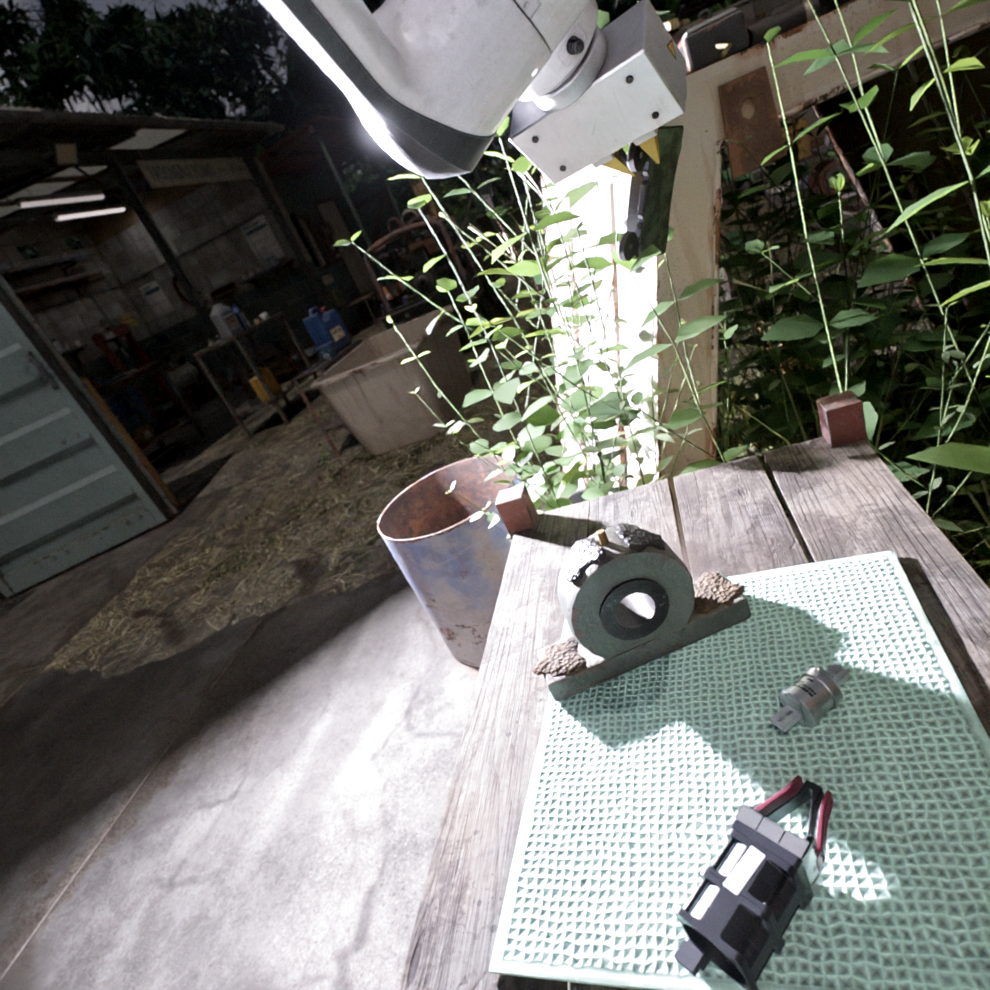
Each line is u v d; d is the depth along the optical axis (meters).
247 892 1.165
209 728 1.697
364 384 3.069
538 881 0.400
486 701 0.573
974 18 0.948
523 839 0.431
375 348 3.853
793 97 0.919
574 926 0.368
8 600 3.759
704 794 0.407
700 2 8.612
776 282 1.406
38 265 7.598
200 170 6.738
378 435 3.242
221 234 8.421
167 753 1.671
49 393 3.469
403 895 1.034
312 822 1.254
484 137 0.392
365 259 4.464
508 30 0.343
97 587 3.269
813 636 0.483
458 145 0.381
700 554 0.636
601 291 1.200
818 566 0.547
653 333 0.957
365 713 1.490
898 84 1.389
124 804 1.550
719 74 0.879
